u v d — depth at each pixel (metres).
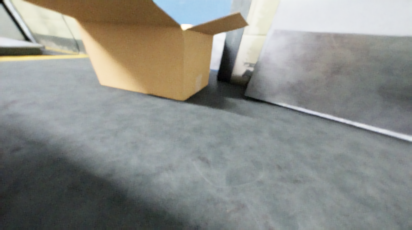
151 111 0.358
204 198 0.173
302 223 0.158
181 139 0.269
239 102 0.465
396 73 0.287
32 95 0.379
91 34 0.382
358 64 0.310
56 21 0.943
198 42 0.388
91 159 0.210
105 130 0.273
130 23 0.330
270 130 0.327
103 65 0.442
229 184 0.193
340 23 0.293
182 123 0.320
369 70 0.306
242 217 0.158
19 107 0.320
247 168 0.221
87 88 0.457
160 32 0.322
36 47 0.833
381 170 0.242
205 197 0.174
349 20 0.285
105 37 0.375
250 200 0.176
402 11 0.247
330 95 0.368
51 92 0.406
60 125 0.275
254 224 0.153
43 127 0.265
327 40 0.317
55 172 0.186
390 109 0.320
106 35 0.370
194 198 0.172
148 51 0.362
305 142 0.296
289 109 0.449
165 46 0.340
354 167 0.243
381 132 0.352
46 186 0.169
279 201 0.178
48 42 1.141
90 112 0.328
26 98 0.361
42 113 0.307
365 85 0.322
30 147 0.220
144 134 0.273
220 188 0.186
